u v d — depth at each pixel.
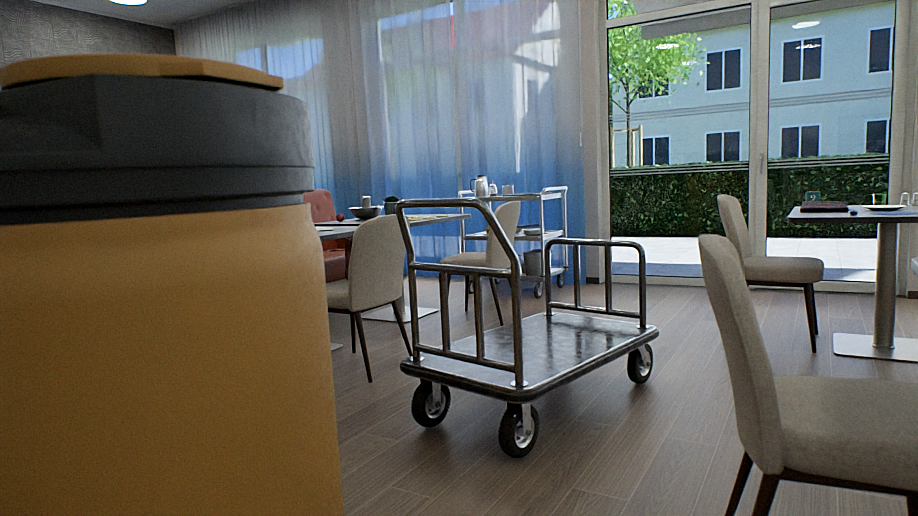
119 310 0.978
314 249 1.364
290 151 1.248
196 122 1.039
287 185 1.247
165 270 1.019
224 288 1.090
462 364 2.365
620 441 2.275
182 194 1.034
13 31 6.561
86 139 0.959
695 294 4.870
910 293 4.341
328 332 1.468
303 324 1.284
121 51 7.573
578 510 1.822
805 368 2.984
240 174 1.121
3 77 1.062
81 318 0.954
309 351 1.308
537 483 1.994
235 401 1.117
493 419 2.543
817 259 3.420
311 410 1.312
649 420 2.454
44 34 6.822
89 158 0.941
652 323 4.012
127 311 0.985
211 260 1.075
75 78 0.952
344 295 3.106
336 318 4.640
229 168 1.100
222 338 1.091
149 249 1.012
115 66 1.008
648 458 2.130
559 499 1.889
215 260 1.081
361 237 2.984
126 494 1.007
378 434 2.448
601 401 2.684
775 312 4.145
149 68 1.026
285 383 1.222
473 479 2.042
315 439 1.327
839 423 1.255
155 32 7.952
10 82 1.044
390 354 3.588
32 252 0.939
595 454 2.180
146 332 1.003
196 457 1.068
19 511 0.956
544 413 2.580
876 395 1.390
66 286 0.944
